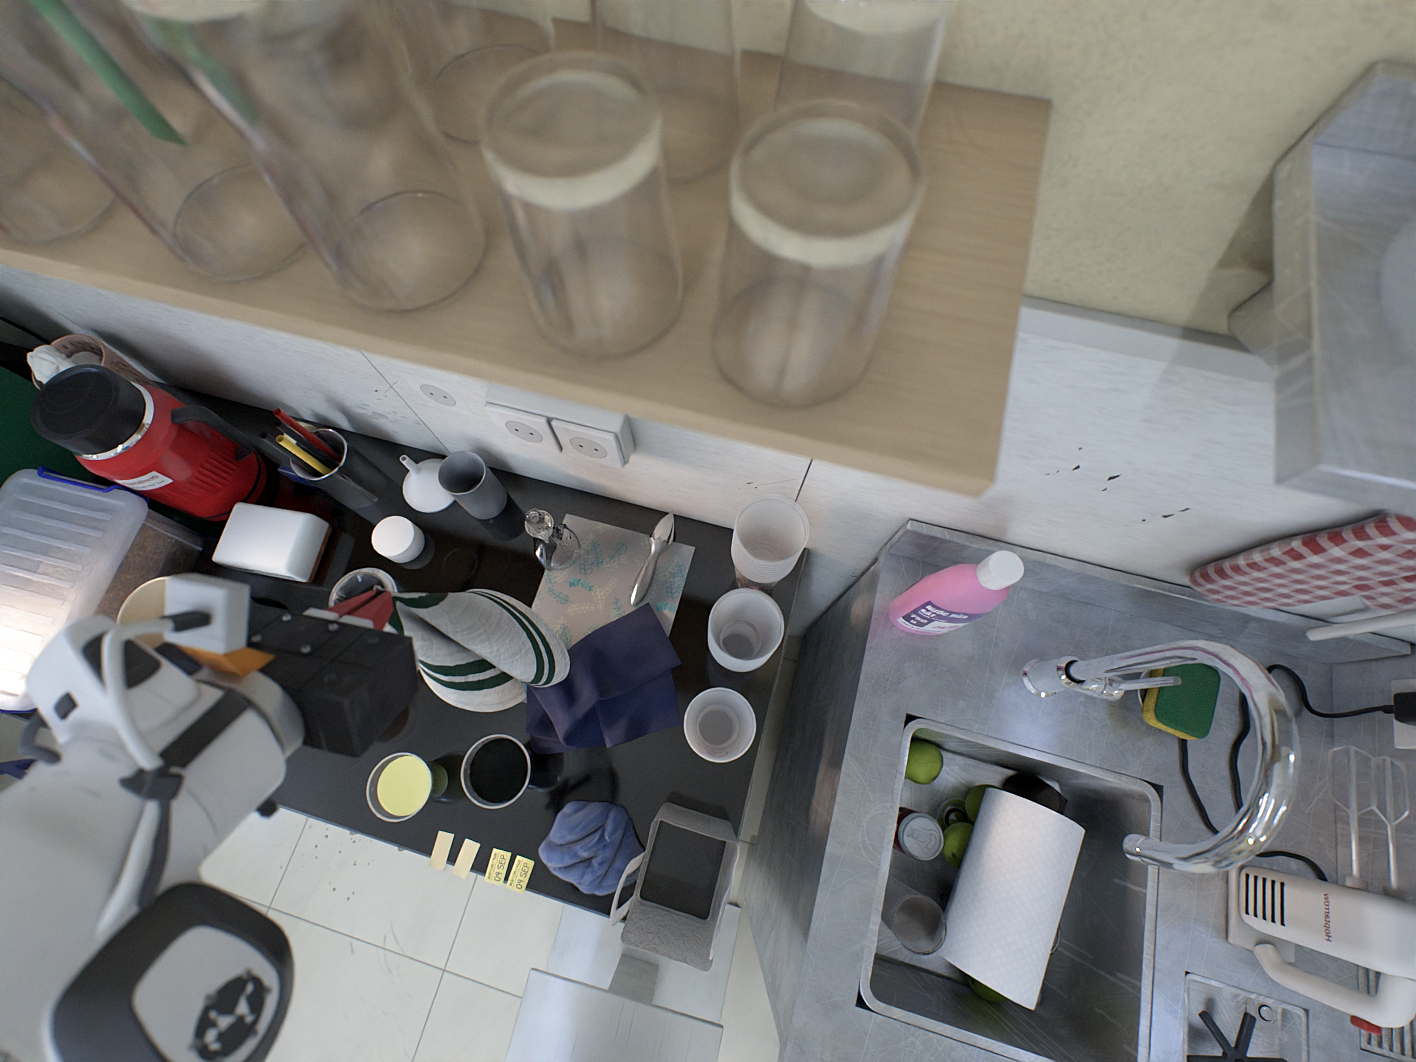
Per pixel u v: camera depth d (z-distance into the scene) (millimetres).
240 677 329
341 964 1483
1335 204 270
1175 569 705
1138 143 312
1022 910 727
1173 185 326
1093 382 462
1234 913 706
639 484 928
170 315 825
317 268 285
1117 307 407
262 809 331
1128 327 408
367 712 358
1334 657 770
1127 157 319
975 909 750
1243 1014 692
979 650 817
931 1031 692
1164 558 688
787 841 1020
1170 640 814
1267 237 338
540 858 852
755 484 809
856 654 871
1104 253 374
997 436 249
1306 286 262
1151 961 705
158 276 287
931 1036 688
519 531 1008
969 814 907
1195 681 749
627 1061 943
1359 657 749
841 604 1109
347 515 1026
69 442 783
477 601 606
